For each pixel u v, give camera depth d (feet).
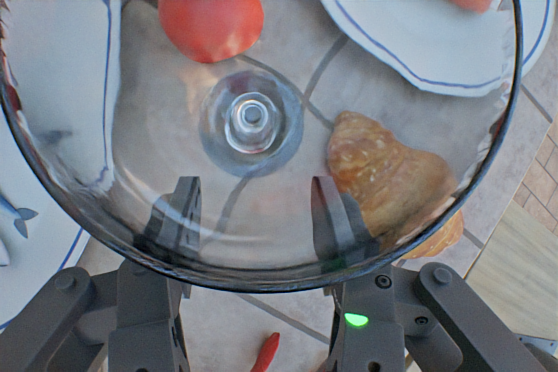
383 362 0.174
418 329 0.263
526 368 0.181
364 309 0.224
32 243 0.708
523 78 0.849
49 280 0.221
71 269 0.233
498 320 0.214
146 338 0.177
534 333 1.092
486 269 1.008
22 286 0.693
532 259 1.035
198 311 0.814
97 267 0.764
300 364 0.873
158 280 0.234
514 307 1.053
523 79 0.850
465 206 0.874
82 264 0.758
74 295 0.213
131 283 0.229
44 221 0.707
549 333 1.107
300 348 0.865
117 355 0.166
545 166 4.266
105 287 0.242
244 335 0.839
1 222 0.695
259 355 0.818
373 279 0.247
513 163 0.880
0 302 0.689
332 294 0.306
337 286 0.287
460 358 0.252
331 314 0.862
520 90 0.853
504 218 0.992
